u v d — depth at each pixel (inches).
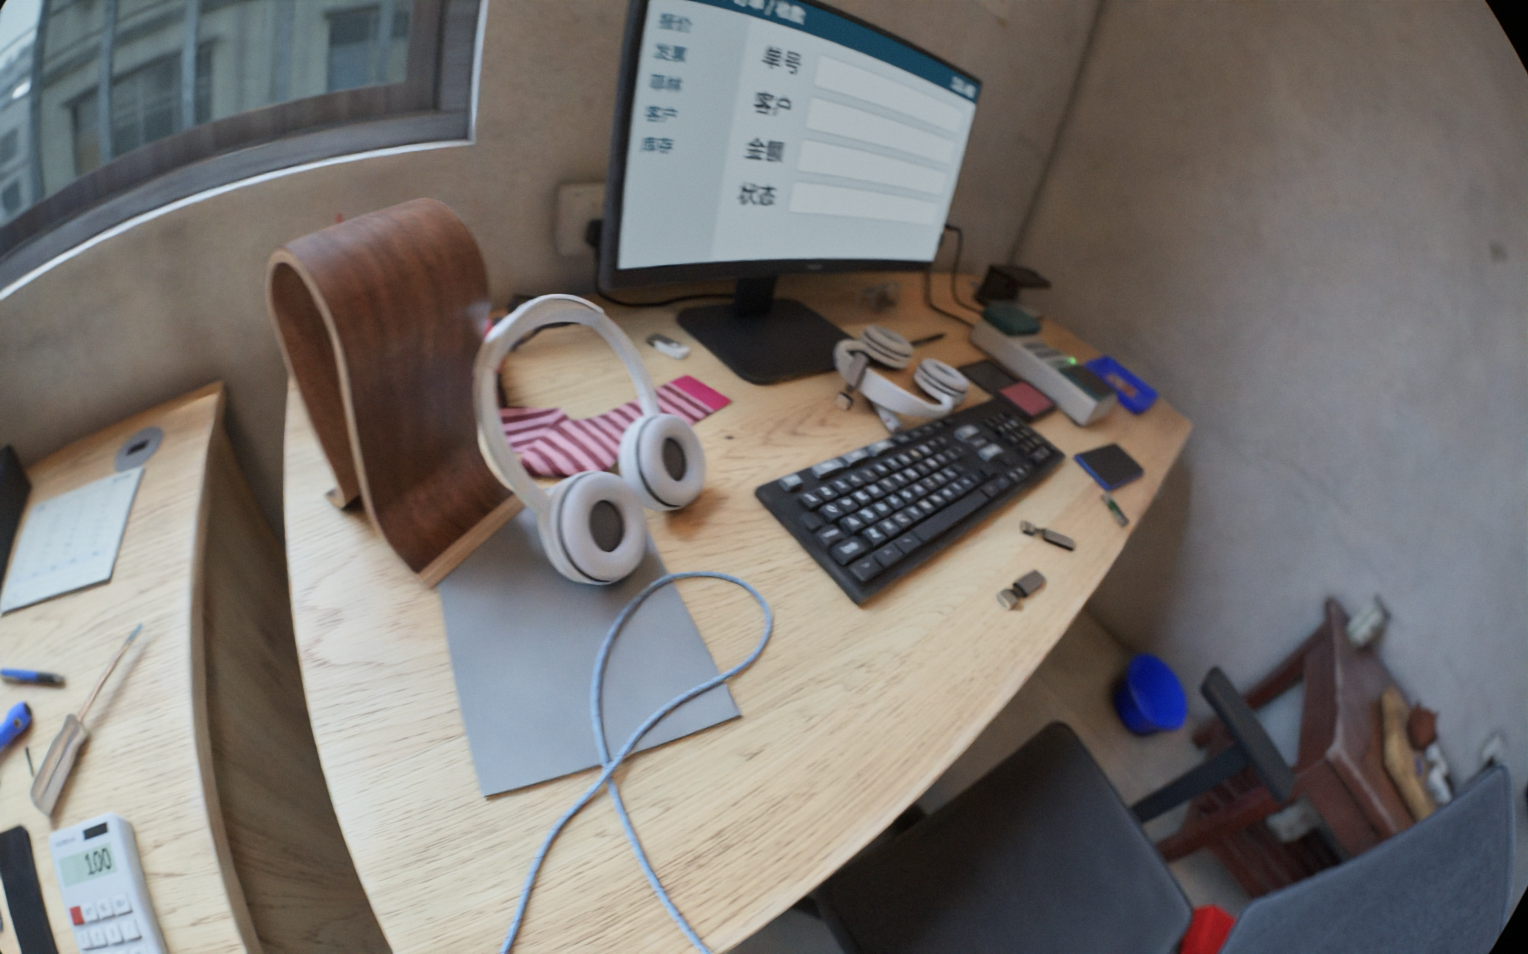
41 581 6.53
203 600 11.29
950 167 25.62
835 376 26.25
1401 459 23.17
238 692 11.64
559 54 18.10
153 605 9.02
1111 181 41.94
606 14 17.79
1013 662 15.17
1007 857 19.18
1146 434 31.96
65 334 8.73
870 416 24.11
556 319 14.04
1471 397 14.24
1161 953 14.24
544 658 12.26
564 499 12.88
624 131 15.12
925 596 16.62
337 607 11.62
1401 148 13.55
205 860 5.45
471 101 18.15
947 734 12.96
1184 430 35.55
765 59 15.99
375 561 13.03
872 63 18.52
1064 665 51.10
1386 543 25.47
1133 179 39.91
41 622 5.88
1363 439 26.87
